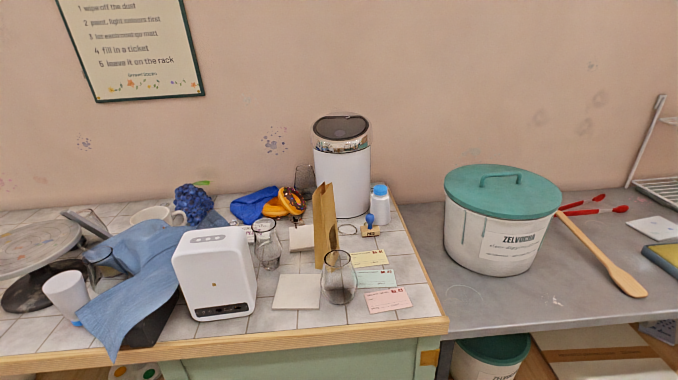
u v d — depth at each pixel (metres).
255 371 0.712
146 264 0.728
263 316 0.672
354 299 0.699
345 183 0.910
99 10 0.857
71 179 1.083
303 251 0.848
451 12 0.923
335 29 0.923
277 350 0.676
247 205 1.045
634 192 1.203
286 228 0.942
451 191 0.852
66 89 0.951
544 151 1.151
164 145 1.050
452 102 1.046
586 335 1.326
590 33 0.974
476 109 1.062
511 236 0.789
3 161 1.039
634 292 0.788
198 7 0.876
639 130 1.137
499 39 0.965
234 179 1.123
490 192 0.837
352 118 0.944
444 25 0.937
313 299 0.695
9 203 1.109
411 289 0.715
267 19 0.900
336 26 0.920
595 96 1.068
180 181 1.113
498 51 0.981
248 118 1.026
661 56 1.020
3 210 1.120
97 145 1.035
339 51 0.951
